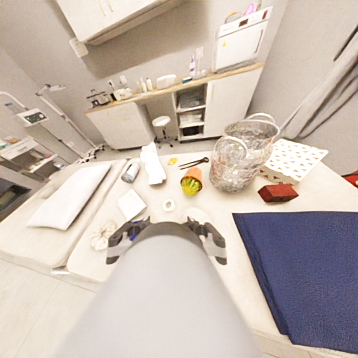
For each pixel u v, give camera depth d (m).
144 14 0.961
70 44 1.285
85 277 0.335
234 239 0.295
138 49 1.250
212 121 1.437
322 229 0.256
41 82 1.669
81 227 0.454
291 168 0.343
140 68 1.386
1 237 0.507
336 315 0.178
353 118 0.569
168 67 1.345
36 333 0.659
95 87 1.632
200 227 0.148
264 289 0.219
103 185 0.611
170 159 0.616
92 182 0.557
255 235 0.276
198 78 1.121
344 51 0.495
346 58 0.496
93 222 0.449
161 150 1.881
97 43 1.219
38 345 0.623
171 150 1.804
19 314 0.743
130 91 1.460
